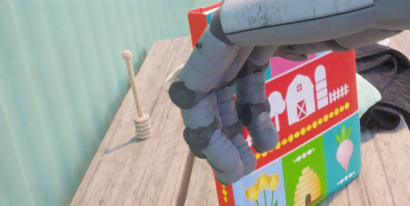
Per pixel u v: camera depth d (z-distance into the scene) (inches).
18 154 25.05
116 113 38.31
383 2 8.29
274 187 21.42
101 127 35.27
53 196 26.91
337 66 22.46
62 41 30.46
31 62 27.11
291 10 8.92
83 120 32.09
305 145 22.05
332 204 23.19
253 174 20.68
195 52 10.26
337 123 23.05
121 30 42.25
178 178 27.08
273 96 20.55
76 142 31.71
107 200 26.23
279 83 20.62
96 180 28.05
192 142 11.11
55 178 26.94
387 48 30.02
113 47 39.70
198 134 10.97
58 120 28.77
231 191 20.44
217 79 11.42
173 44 45.41
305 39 9.13
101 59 36.88
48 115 28.21
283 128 21.14
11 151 23.09
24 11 26.56
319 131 22.42
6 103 24.38
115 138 31.95
